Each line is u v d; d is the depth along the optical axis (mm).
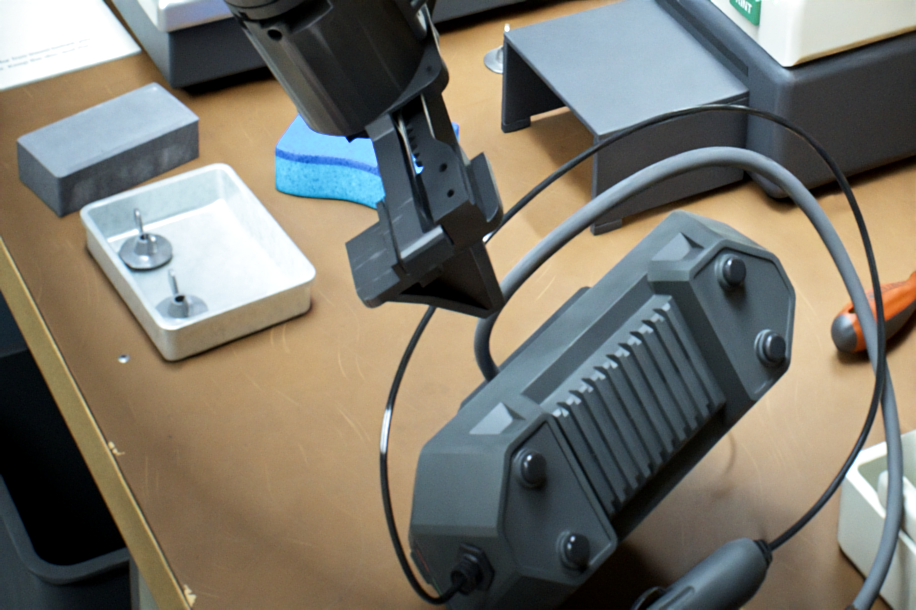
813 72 1342
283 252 1275
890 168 1421
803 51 1329
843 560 1115
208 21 1403
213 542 1097
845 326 1240
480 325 1040
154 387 1193
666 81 1365
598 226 1336
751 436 1191
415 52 829
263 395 1194
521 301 1278
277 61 807
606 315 1030
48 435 1841
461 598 987
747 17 1355
